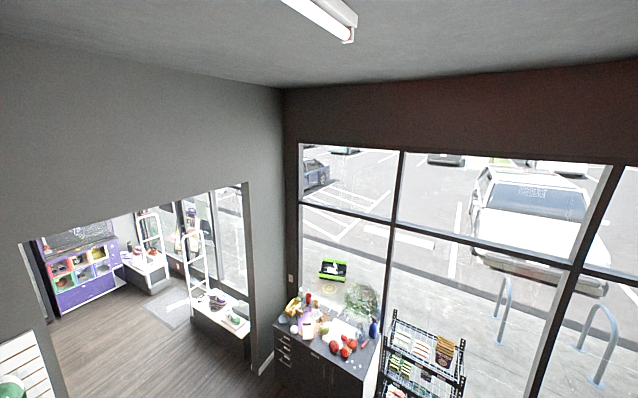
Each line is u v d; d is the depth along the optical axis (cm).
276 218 294.6
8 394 119.5
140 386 313.7
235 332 331.4
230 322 339.9
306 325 279.8
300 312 291.6
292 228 310.3
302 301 317.5
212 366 333.2
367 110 222.9
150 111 161.4
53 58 125.3
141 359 345.0
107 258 447.2
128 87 150.2
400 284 491.9
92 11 79.2
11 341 130.2
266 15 73.5
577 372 347.3
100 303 442.5
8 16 90.5
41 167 127.5
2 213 120.8
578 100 157.4
